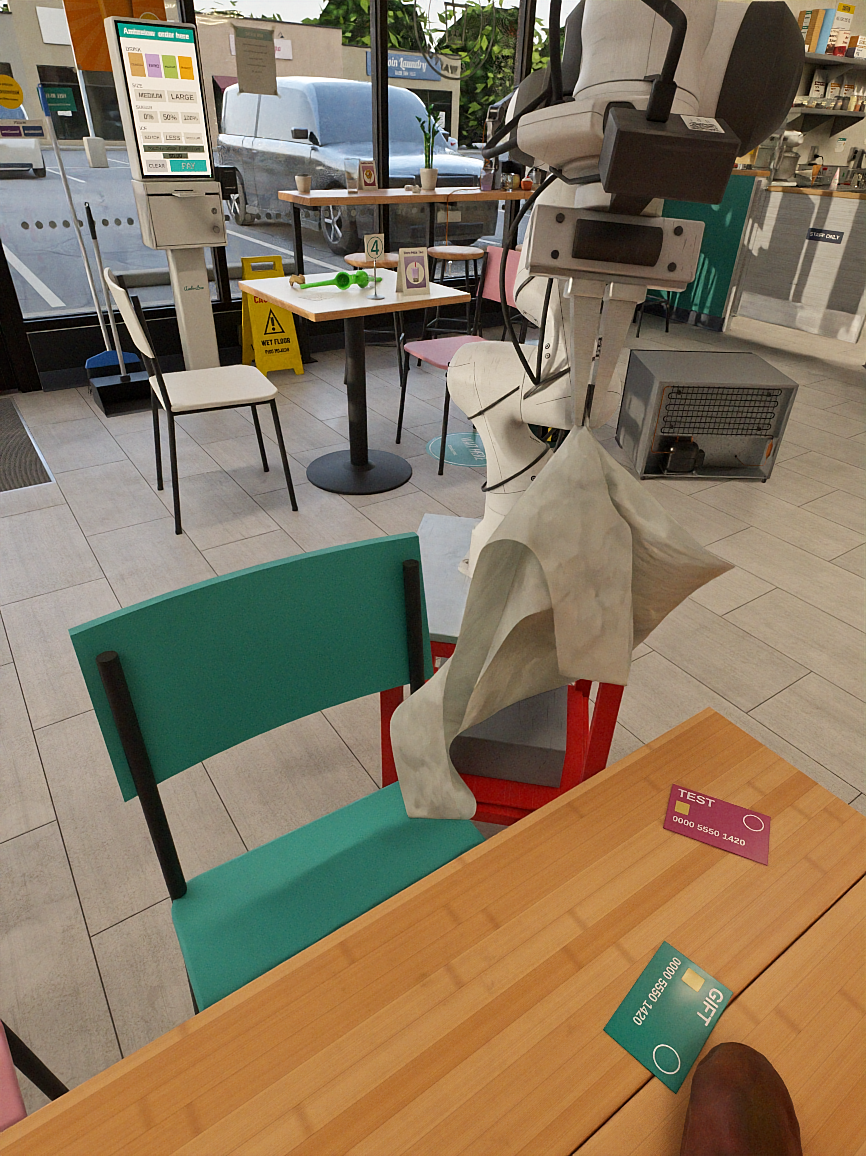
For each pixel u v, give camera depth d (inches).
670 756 26.66
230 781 61.44
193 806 59.10
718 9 20.16
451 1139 16.40
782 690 73.66
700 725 28.10
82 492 107.44
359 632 34.53
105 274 87.31
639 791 25.20
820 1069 17.85
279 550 94.62
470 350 39.59
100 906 51.41
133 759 29.02
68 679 71.90
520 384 38.30
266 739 65.72
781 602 87.49
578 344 20.74
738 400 109.95
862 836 23.85
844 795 62.06
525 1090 17.27
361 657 35.02
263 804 59.48
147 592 85.42
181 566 90.57
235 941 31.45
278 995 18.98
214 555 93.06
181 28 121.29
